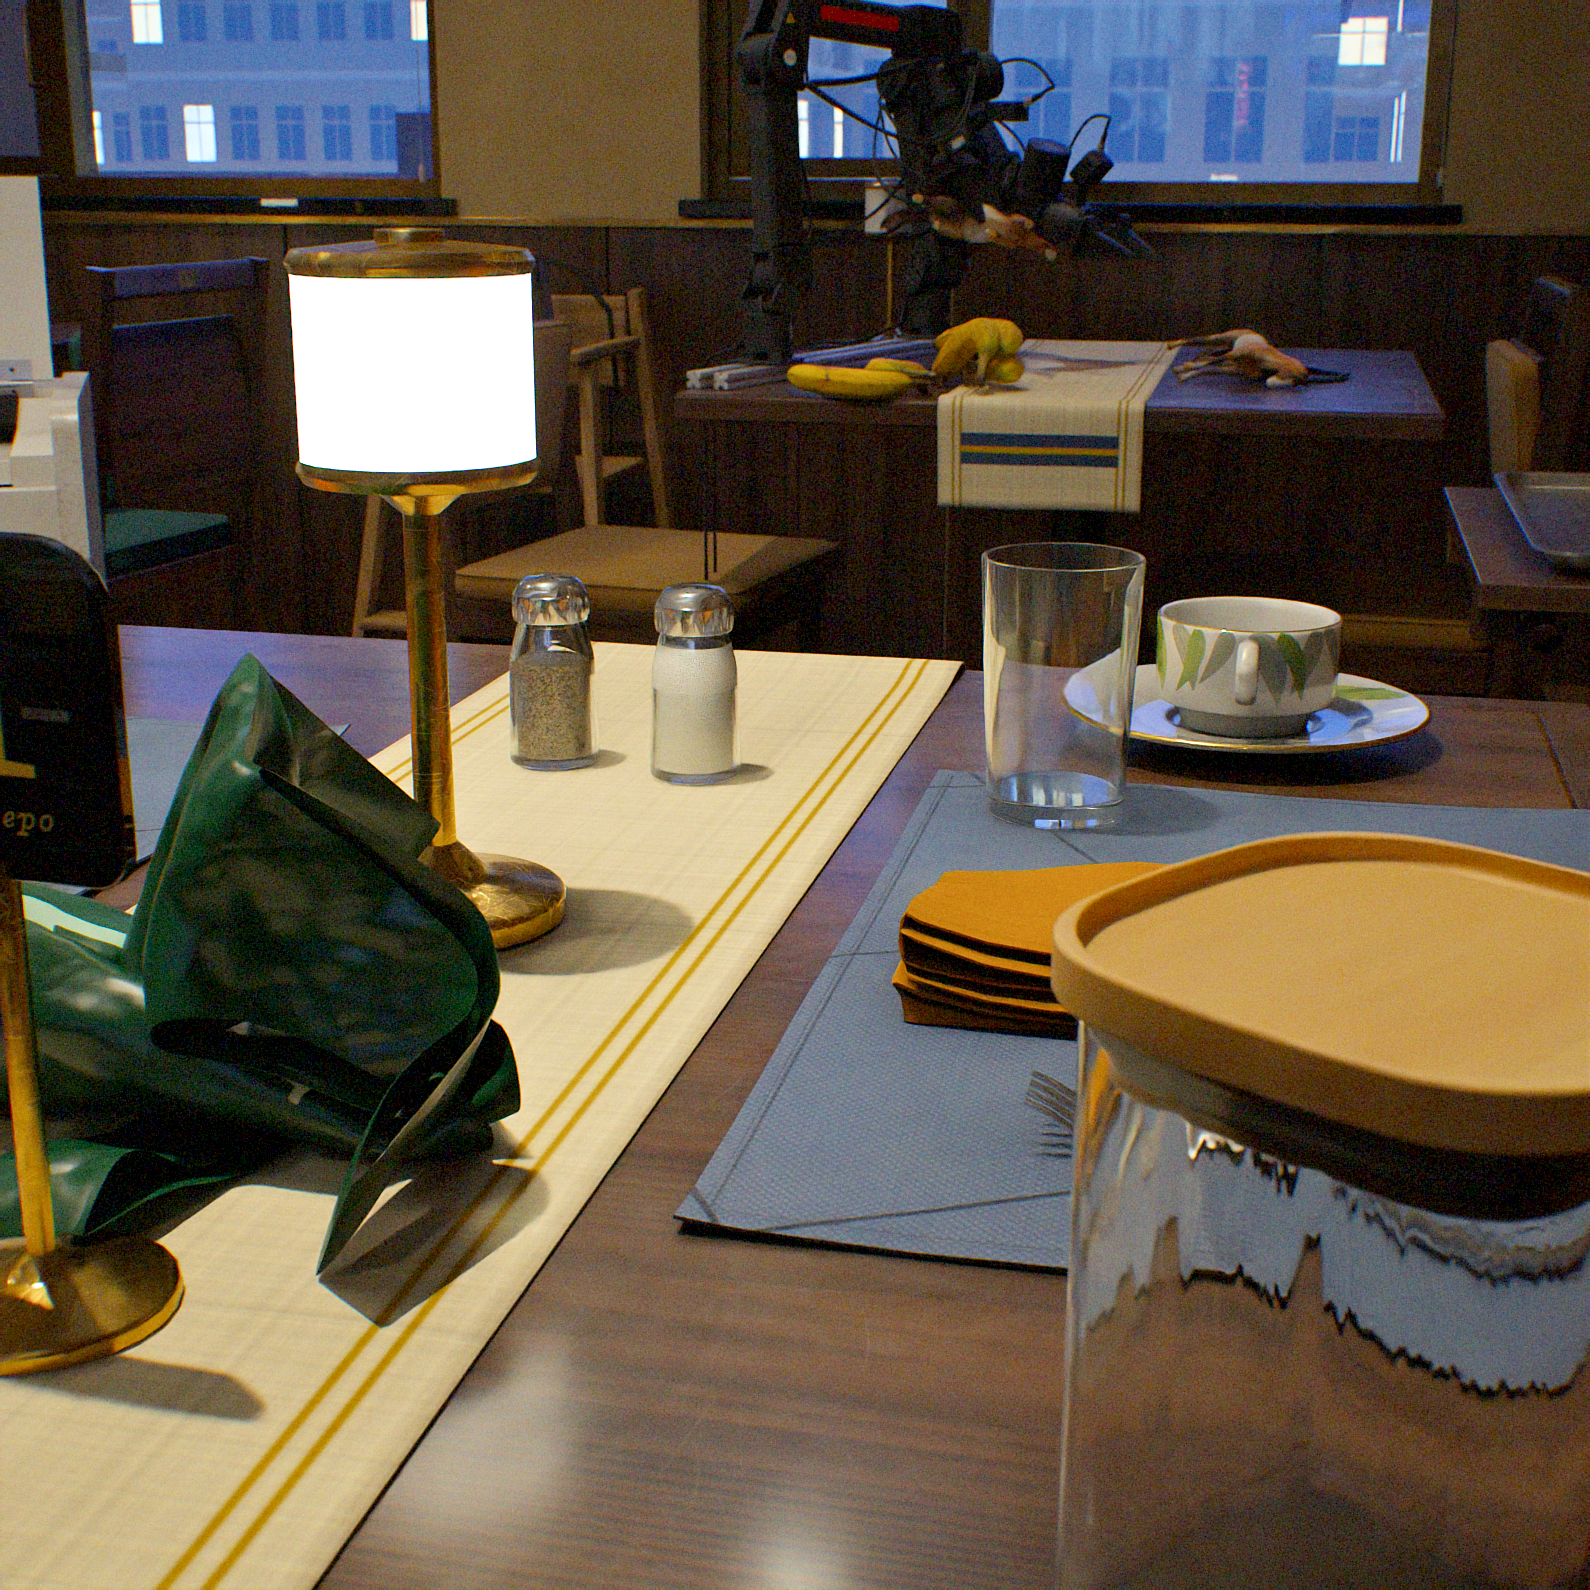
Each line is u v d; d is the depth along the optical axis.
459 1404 0.493
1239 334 2.840
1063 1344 0.519
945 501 2.602
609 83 3.962
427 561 0.766
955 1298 0.540
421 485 0.723
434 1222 0.575
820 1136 0.624
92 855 0.492
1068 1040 0.693
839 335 3.975
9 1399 0.493
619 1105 0.647
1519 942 0.385
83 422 2.378
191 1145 0.614
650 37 3.924
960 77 2.860
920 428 3.986
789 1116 0.636
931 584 4.059
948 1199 0.586
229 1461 0.469
